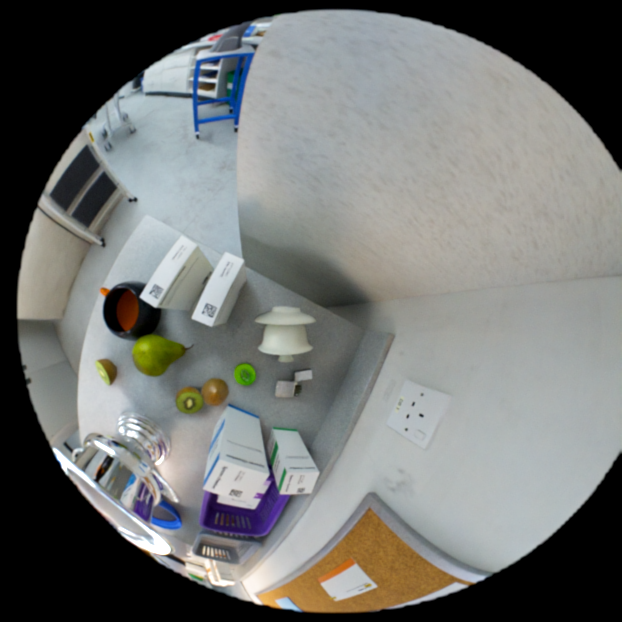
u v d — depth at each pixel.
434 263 0.265
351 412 0.352
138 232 0.249
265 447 0.348
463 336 0.258
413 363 0.316
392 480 0.214
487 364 0.206
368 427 0.318
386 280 0.386
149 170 0.803
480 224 0.162
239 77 0.664
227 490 0.162
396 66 0.053
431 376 0.272
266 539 0.266
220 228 1.096
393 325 0.416
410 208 0.191
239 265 0.220
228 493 0.161
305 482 0.236
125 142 0.588
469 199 0.143
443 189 0.148
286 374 0.379
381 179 0.170
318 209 0.257
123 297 0.233
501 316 0.216
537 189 0.089
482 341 0.227
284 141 0.155
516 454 0.115
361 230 0.267
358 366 0.415
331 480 0.302
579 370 0.098
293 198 0.251
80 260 0.577
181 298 0.239
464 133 0.087
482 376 0.204
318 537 0.211
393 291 0.421
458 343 0.260
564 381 0.110
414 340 0.342
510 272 0.197
